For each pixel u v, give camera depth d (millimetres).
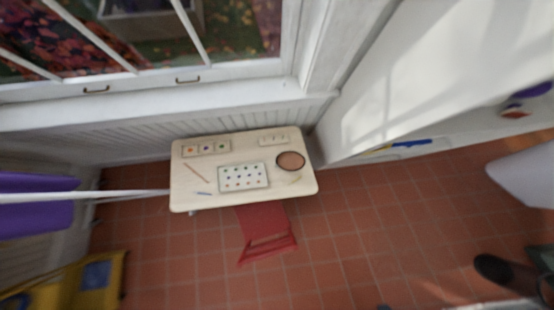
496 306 969
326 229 1137
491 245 1091
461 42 242
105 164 1229
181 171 781
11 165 868
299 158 760
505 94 215
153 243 1115
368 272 1042
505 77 207
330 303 986
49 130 632
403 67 340
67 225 636
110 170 1312
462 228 1131
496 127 524
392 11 346
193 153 810
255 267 1058
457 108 264
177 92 611
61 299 896
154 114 581
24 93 560
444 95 278
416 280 1024
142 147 989
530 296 890
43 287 678
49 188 624
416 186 1240
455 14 242
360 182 1256
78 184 704
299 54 531
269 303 989
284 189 744
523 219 1148
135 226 1156
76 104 595
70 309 916
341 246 1097
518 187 1144
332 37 378
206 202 727
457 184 1243
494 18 206
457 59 250
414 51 311
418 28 296
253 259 615
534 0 176
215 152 798
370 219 1158
